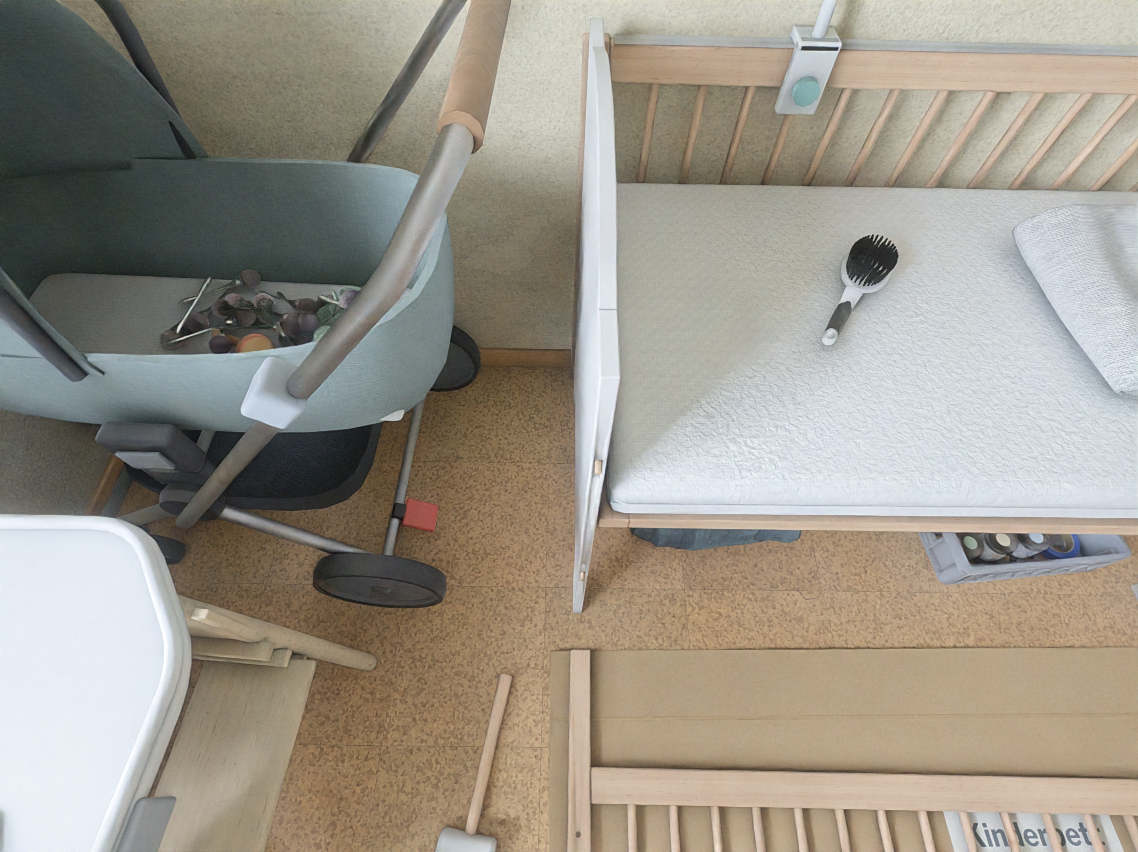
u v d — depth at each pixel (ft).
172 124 2.590
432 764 3.443
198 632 2.497
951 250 2.927
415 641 3.804
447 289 2.554
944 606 3.983
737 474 2.245
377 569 3.239
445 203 1.278
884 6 2.632
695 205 3.074
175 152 2.722
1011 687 3.699
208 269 3.230
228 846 2.489
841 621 3.918
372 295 1.333
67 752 1.322
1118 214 2.770
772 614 3.934
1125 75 2.739
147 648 1.441
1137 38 2.738
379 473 4.437
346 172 2.717
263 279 3.251
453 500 4.331
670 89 2.964
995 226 3.028
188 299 3.013
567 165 3.346
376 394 2.492
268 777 2.623
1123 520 2.473
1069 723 3.597
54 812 1.263
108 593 1.509
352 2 2.637
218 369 2.160
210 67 2.890
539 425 4.686
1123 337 2.427
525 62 2.856
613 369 1.534
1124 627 3.930
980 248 2.938
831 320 2.576
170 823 2.528
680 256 2.870
